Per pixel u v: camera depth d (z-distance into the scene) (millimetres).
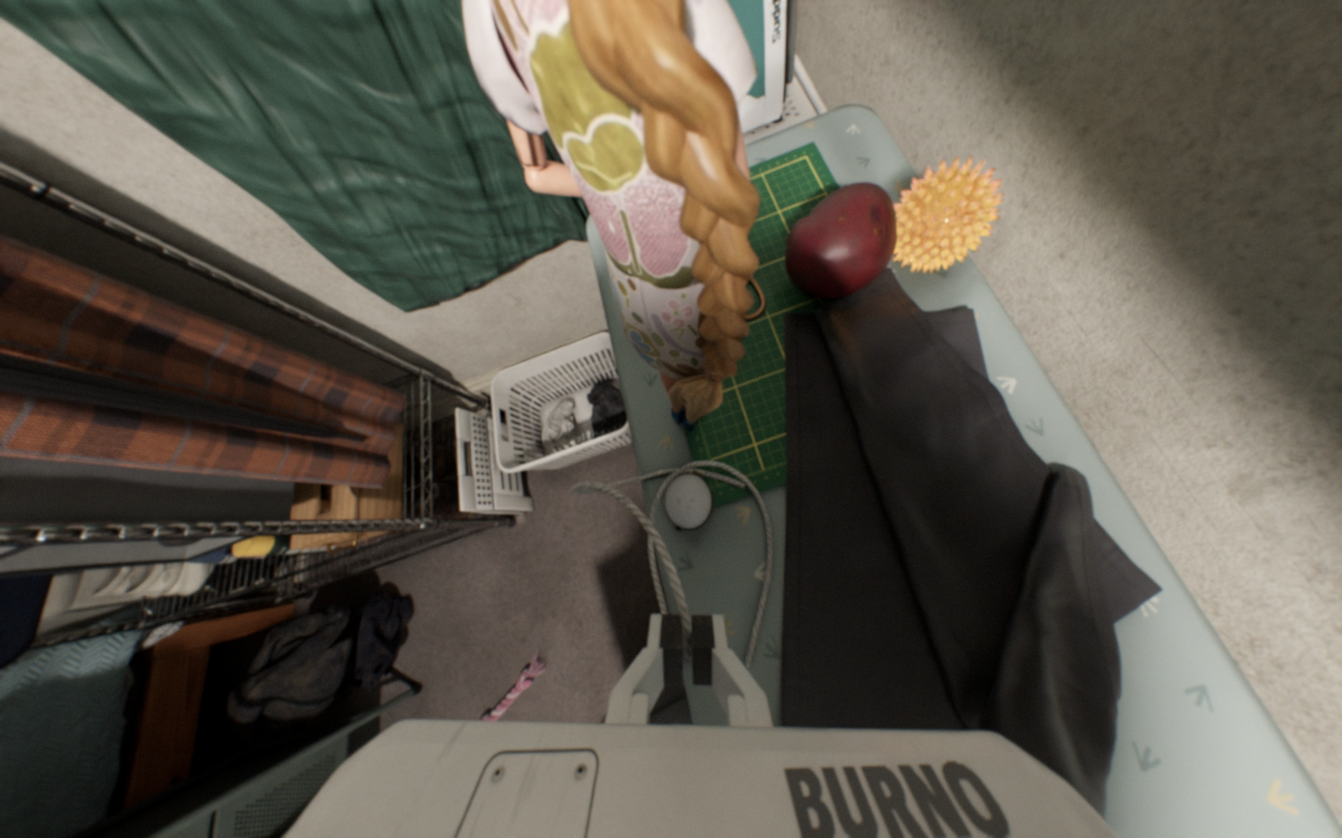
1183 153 177
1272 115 150
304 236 494
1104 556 209
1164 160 183
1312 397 159
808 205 314
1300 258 153
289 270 626
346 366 886
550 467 1120
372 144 440
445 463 1130
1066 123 218
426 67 396
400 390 1046
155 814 739
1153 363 209
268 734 1106
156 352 438
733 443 264
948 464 235
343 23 333
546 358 1056
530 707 1006
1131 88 188
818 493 245
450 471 1074
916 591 215
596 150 68
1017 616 200
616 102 58
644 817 74
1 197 436
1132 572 203
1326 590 170
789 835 71
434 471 1089
